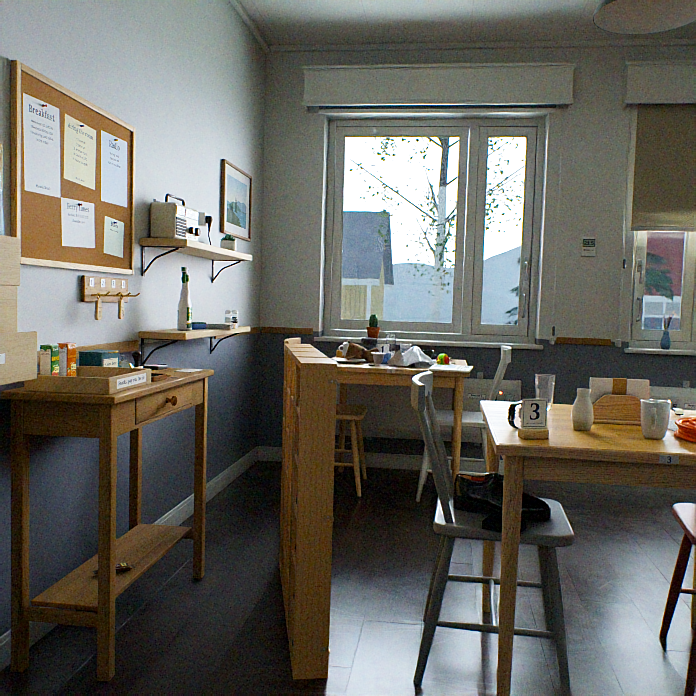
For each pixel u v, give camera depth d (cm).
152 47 287.2
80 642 218.6
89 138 237.6
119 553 239.9
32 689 191.9
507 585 176.2
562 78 425.1
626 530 347.1
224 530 328.6
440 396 447.4
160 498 313.6
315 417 196.8
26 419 195.3
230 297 403.9
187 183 331.1
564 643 194.1
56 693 190.3
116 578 218.6
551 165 439.6
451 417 391.8
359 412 399.7
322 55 454.1
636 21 211.7
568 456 169.5
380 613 245.6
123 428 200.0
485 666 211.6
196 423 266.7
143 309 288.3
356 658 214.0
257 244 456.6
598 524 355.4
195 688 194.8
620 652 222.8
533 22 405.7
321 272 465.2
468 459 416.7
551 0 376.0
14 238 180.9
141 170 281.4
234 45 393.3
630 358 440.2
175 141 314.8
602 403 206.7
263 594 258.5
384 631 232.2
